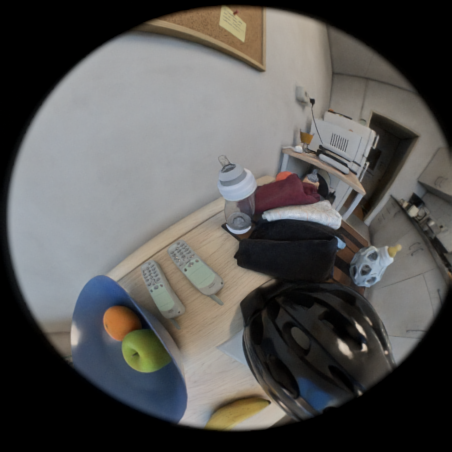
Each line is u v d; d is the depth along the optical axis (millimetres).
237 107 169
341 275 155
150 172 158
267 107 210
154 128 106
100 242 114
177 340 79
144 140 109
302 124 408
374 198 1440
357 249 192
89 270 83
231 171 145
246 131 246
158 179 181
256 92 146
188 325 111
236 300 156
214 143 217
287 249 164
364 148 374
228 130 212
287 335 51
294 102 240
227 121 190
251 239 213
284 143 412
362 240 210
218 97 124
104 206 106
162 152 151
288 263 161
